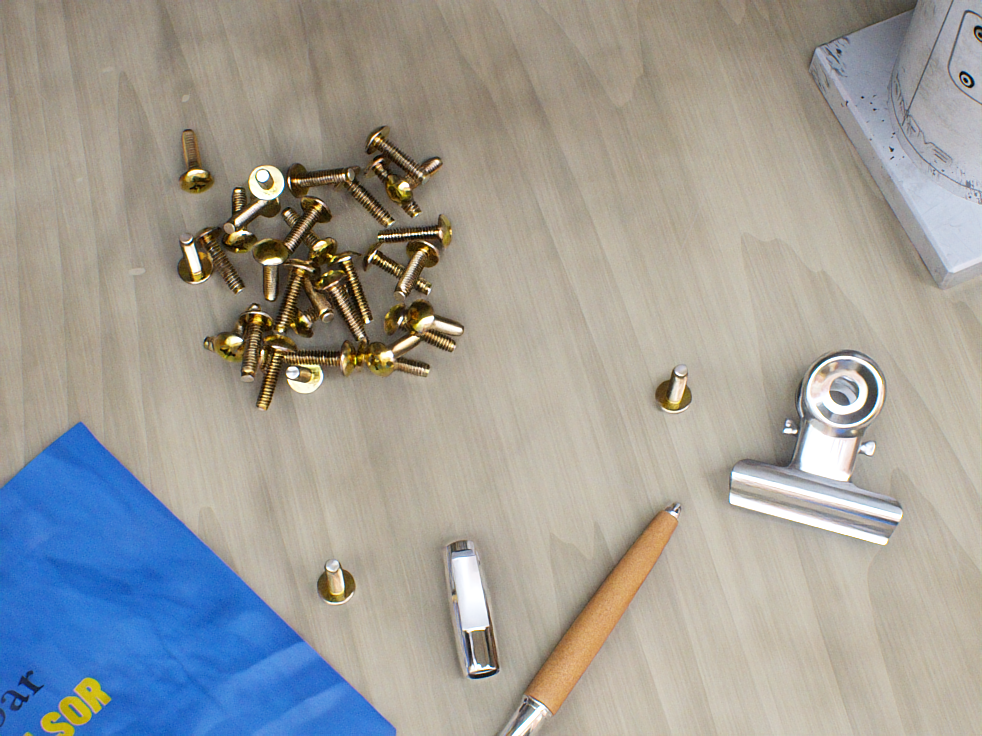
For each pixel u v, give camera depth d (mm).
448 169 788
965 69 704
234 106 798
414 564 722
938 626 718
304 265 743
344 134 794
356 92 802
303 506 730
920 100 744
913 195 767
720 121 800
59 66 803
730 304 767
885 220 784
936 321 767
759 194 787
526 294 767
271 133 793
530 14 819
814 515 724
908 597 722
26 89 798
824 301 769
